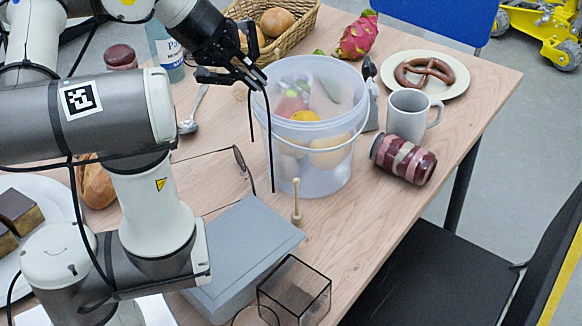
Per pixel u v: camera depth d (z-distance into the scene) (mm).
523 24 2701
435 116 1183
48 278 643
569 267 1792
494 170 2112
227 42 831
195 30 789
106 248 682
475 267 1254
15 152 517
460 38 1669
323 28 1445
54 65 593
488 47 2720
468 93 1239
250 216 902
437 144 1120
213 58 835
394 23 2893
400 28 2857
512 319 895
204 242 696
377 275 1242
